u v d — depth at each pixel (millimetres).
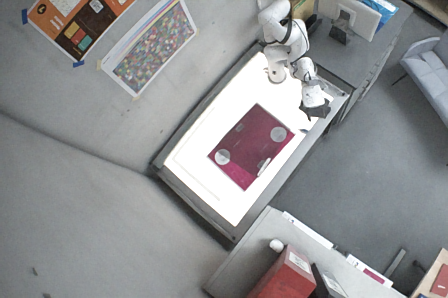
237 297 728
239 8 1318
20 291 189
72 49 626
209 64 1439
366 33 1542
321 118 1536
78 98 767
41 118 635
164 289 582
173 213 1275
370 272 907
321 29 1762
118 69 881
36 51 492
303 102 1226
